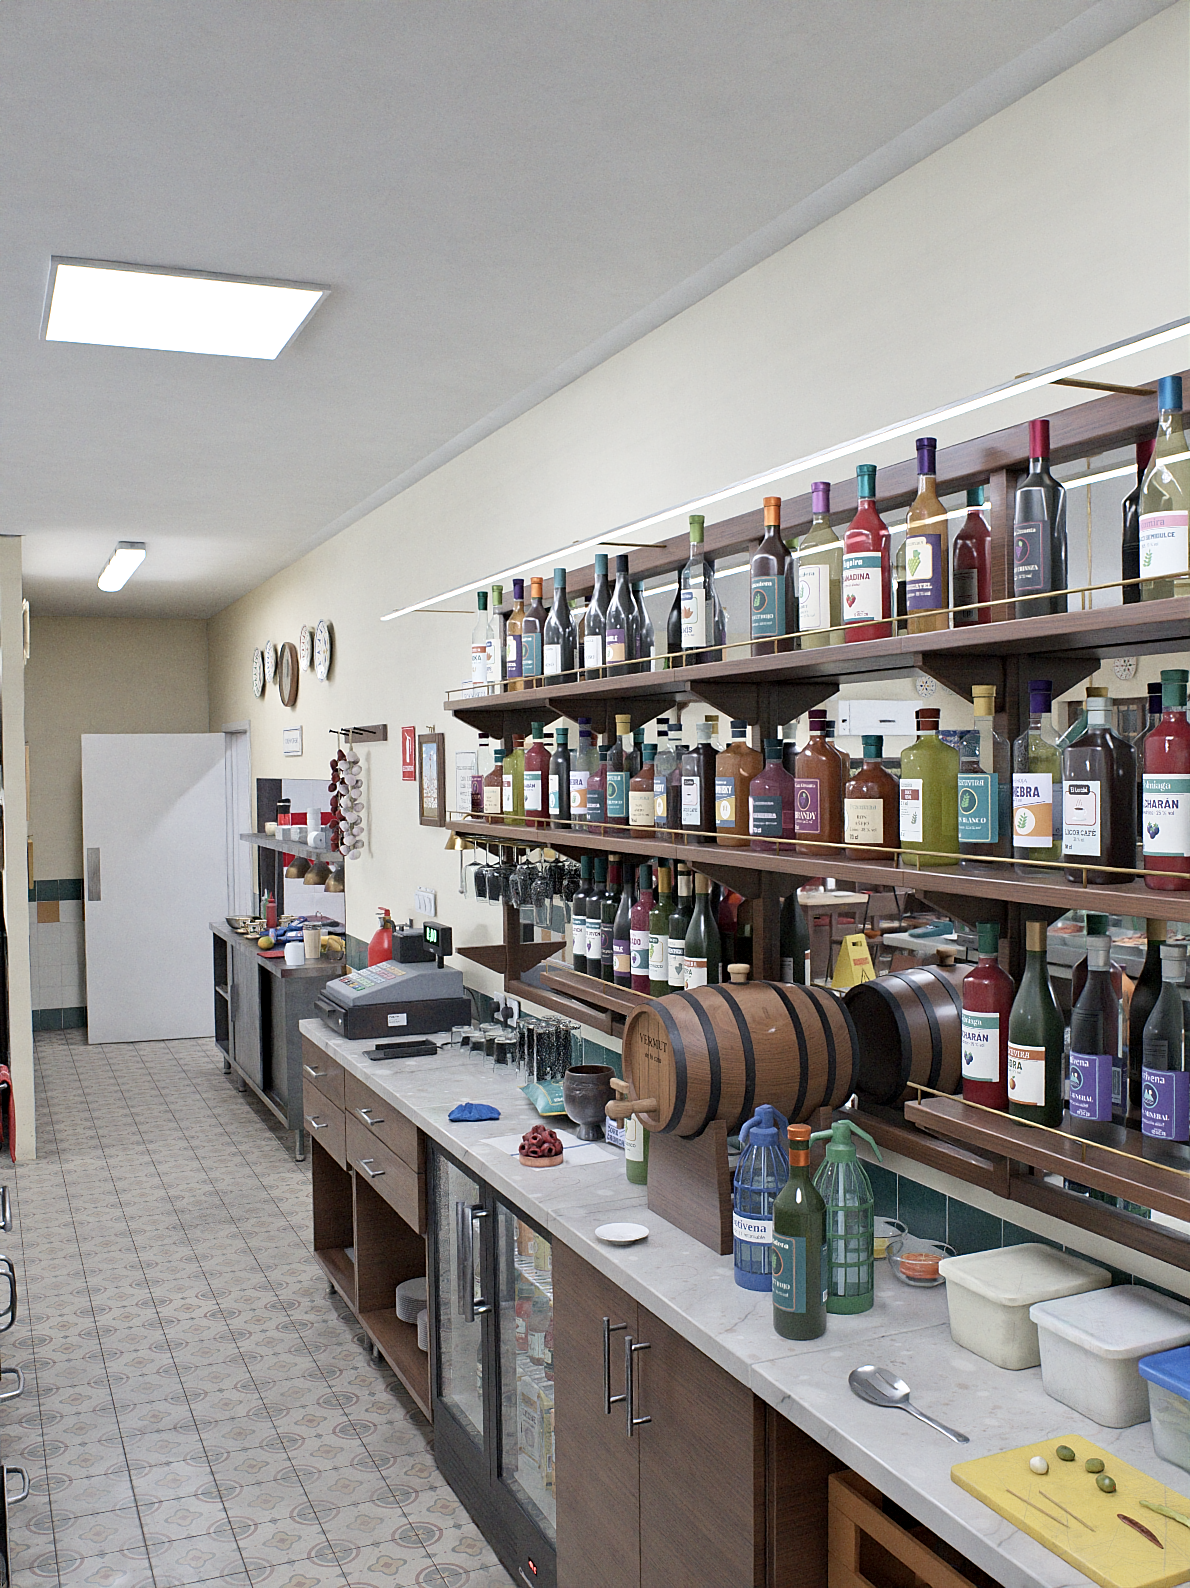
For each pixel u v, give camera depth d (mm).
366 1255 4375
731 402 3179
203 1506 3478
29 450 4824
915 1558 1887
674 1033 2537
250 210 2763
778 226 2875
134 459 5006
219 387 4072
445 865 5186
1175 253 1990
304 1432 3879
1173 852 1827
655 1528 2382
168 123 2370
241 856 9727
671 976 3150
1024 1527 1578
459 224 2860
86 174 2569
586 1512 2660
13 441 4684
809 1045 2600
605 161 2563
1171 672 1842
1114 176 2092
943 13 2043
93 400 4183
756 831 2766
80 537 6680
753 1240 2341
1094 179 2130
